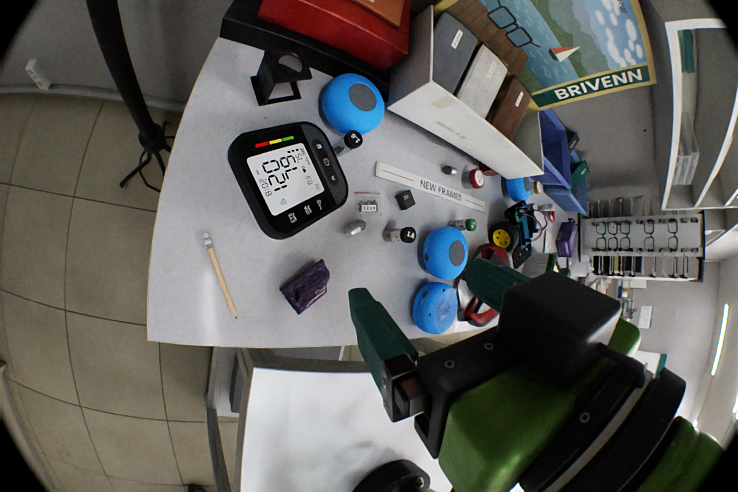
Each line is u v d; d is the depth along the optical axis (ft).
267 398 0.889
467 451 0.189
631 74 0.834
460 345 0.292
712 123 0.687
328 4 0.743
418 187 1.374
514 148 1.261
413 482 1.151
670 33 0.349
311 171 0.912
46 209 1.646
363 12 0.831
